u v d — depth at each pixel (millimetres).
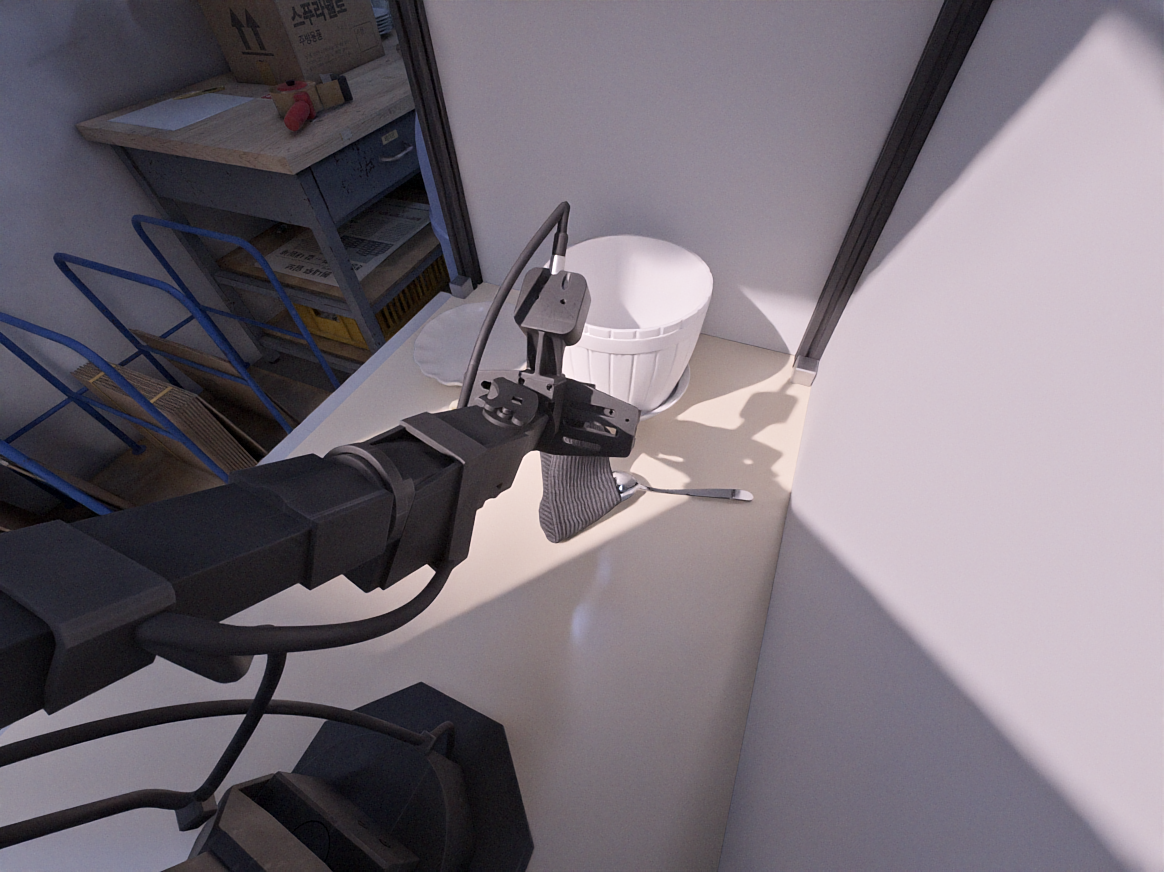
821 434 480
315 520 153
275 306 1844
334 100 1175
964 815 128
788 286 625
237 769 398
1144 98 150
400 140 1292
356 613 478
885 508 252
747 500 537
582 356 532
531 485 569
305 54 1277
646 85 529
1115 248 141
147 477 1423
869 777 182
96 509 1012
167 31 1318
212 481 1403
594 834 361
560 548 515
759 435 603
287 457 613
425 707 413
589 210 667
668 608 468
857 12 420
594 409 391
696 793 375
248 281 1487
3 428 1238
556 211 322
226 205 1241
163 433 1169
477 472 234
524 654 447
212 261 1512
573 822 367
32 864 364
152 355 1448
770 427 610
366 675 441
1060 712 109
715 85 502
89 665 101
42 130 1155
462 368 689
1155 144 138
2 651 93
